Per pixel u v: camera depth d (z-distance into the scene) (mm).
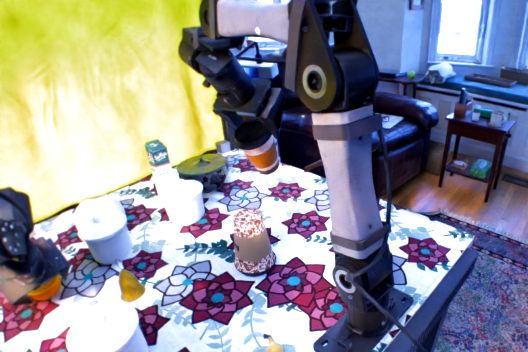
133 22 822
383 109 2455
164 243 726
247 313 561
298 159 2250
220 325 537
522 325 1402
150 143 787
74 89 766
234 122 668
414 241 736
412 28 2888
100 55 783
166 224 793
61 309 545
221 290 606
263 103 597
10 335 483
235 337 517
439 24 3122
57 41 690
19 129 700
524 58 3237
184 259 680
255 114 591
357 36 366
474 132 2193
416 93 3186
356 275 439
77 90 772
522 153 2803
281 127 2201
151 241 732
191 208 765
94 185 907
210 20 443
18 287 465
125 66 856
